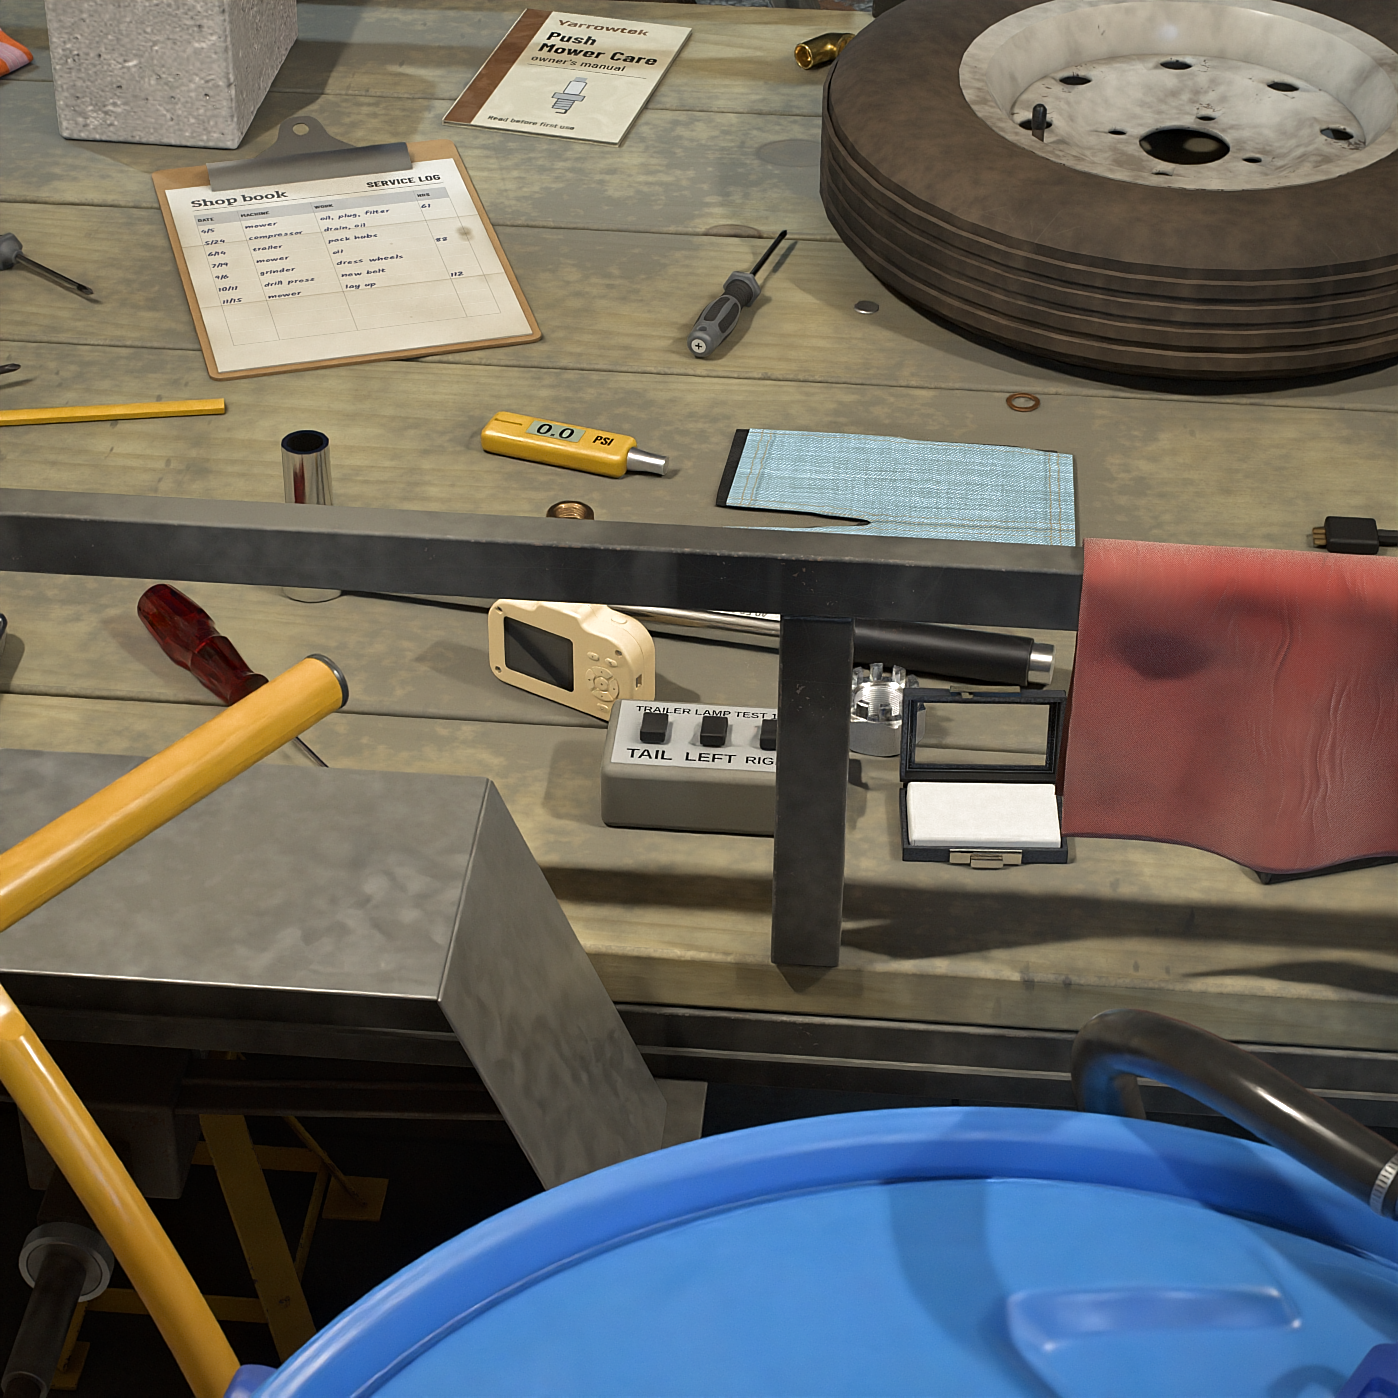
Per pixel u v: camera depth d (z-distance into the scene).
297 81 2.585
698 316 2.284
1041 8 2.439
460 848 1.592
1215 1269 0.967
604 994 1.710
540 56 2.615
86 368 2.217
